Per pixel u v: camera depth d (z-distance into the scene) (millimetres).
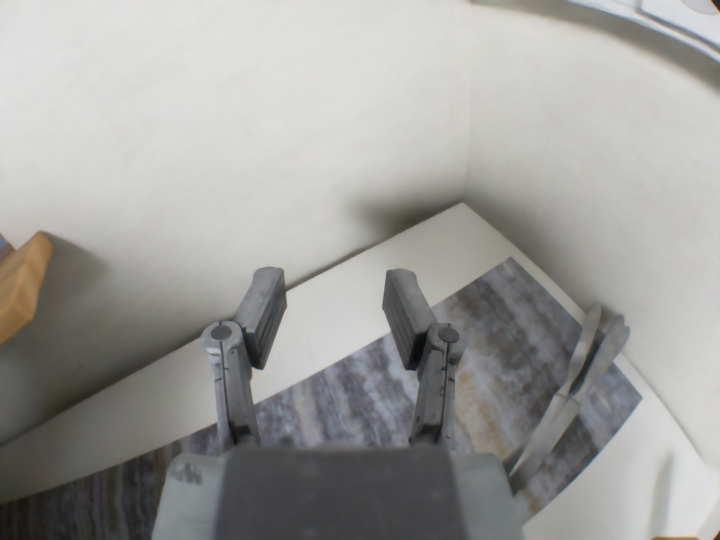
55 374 324
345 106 315
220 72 230
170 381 350
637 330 280
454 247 415
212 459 52
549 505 203
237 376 88
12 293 153
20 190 179
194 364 362
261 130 290
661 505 153
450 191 498
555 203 342
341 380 325
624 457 205
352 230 452
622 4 112
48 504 225
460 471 52
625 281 280
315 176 361
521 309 339
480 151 426
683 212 179
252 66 240
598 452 219
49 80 143
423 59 311
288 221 386
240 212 343
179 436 302
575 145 272
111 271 296
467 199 520
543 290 349
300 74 268
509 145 367
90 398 342
